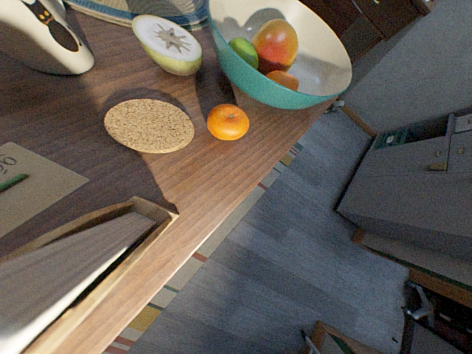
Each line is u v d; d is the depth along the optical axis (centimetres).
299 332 88.5
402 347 114.2
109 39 16.9
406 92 116.5
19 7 9.5
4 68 13.1
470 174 71.2
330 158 133.9
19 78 13.3
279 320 85.9
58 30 11.6
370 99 134.6
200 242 15.6
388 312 117.2
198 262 77.5
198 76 20.1
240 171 19.1
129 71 16.9
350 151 147.0
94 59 15.9
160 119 15.8
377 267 124.1
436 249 79.6
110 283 7.0
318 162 127.2
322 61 23.4
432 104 114.6
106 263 6.5
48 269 5.0
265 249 92.6
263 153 21.1
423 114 123.3
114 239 8.1
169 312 69.0
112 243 7.8
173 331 67.9
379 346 106.8
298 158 119.9
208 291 76.5
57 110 13.8
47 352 5.4
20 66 13.5
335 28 38.3
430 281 124.5
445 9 77.7
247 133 20.8
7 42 10.8
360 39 104.1
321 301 98.3
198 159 17.5
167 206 15.2
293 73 25.0
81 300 11.0
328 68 23.0
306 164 121.6
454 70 94.1
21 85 13.2
